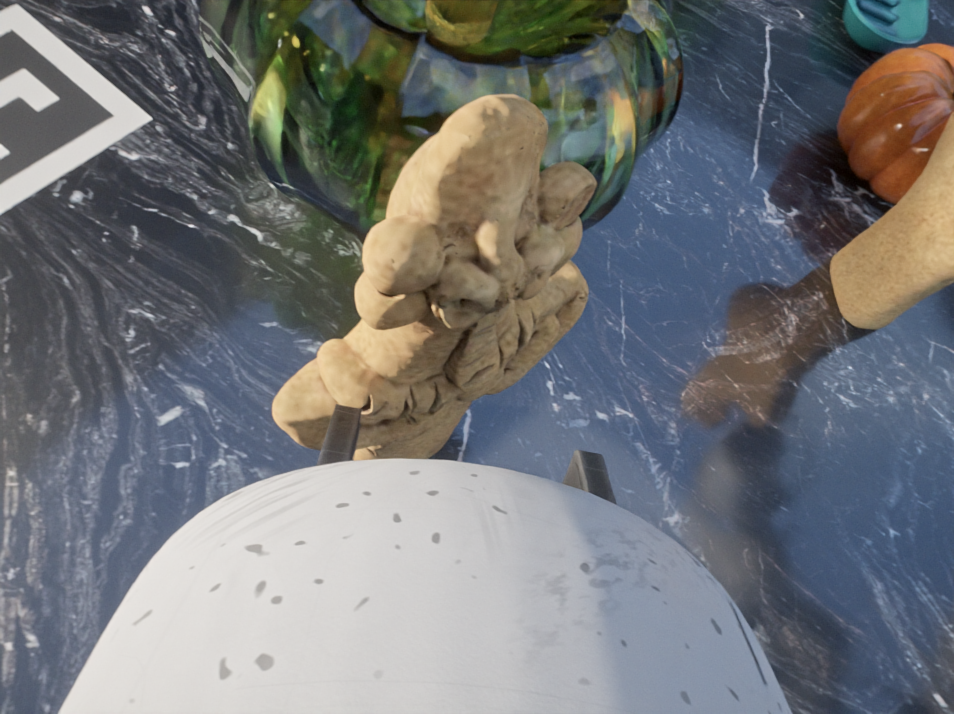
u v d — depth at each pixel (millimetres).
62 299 228
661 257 291
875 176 317
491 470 73
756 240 307
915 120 293
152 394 222
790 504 259
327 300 249
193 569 61
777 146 335
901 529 265
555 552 62
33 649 189
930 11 411
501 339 154
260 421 227
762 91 348
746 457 263
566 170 111
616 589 61
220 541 64
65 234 237
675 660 56
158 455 215
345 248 259
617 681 52
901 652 245
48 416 213
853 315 296
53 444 210
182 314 235
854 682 237
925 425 288
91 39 270
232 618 54
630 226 294
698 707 53
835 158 341
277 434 226
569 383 258
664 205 303
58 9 273
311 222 260
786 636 238
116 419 217
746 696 59
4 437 208
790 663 235
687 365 273
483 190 96
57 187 243
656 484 250
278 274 249
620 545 67
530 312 156
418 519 62
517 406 250
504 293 109
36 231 235
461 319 113
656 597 62
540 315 166
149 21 280
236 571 59
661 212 301
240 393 229
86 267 234
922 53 304
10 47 261
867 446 277
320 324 245
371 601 54
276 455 224
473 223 102
